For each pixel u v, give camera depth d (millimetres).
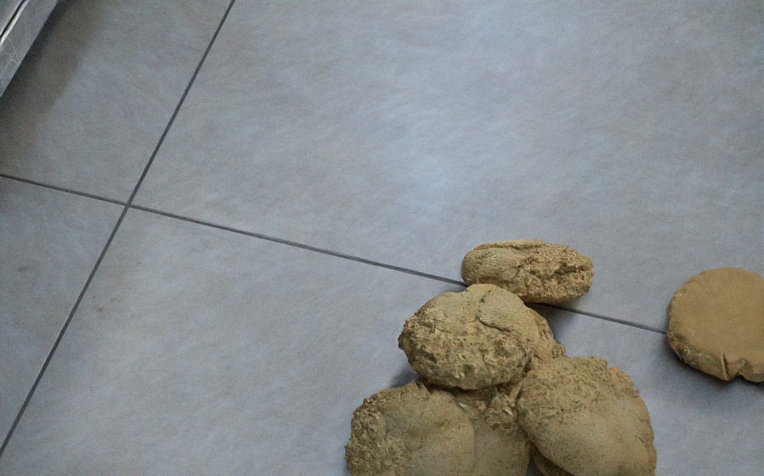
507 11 1389
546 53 1362
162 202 1268
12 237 1247
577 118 1322
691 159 1299
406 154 1298
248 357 1189
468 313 1120
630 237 1254
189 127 1312
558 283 1168
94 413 1160
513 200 1273
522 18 1384
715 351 1163
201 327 1203
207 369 1182
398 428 1097
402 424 1095
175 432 1152
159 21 1377
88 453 1142
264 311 1212
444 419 1088
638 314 1214
